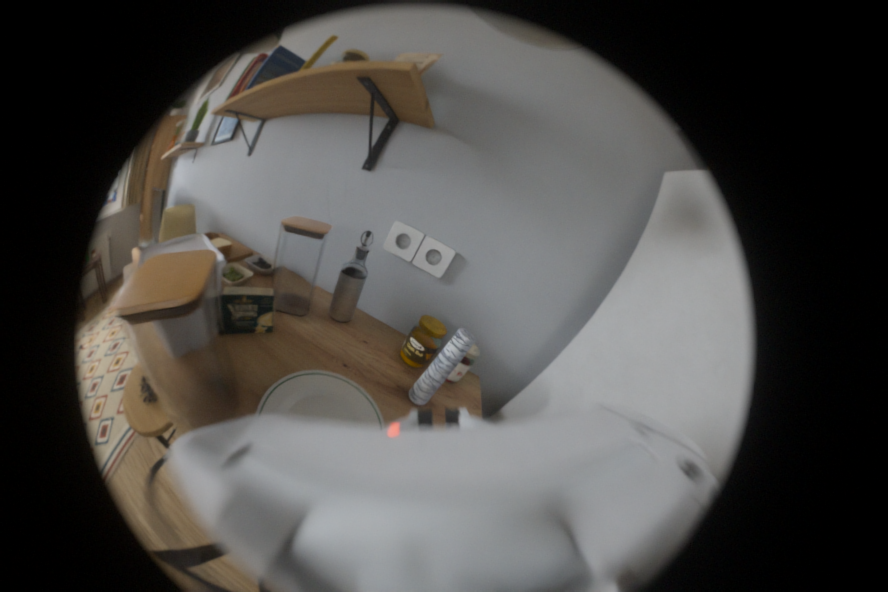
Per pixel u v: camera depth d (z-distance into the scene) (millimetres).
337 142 297
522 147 238
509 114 190
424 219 388
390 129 267
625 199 196
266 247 495
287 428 69
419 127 260
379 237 430
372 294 514
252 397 219
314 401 270
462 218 370
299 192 386
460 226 380
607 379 243
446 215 374
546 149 220
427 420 109
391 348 476
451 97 192
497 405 622
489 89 153
